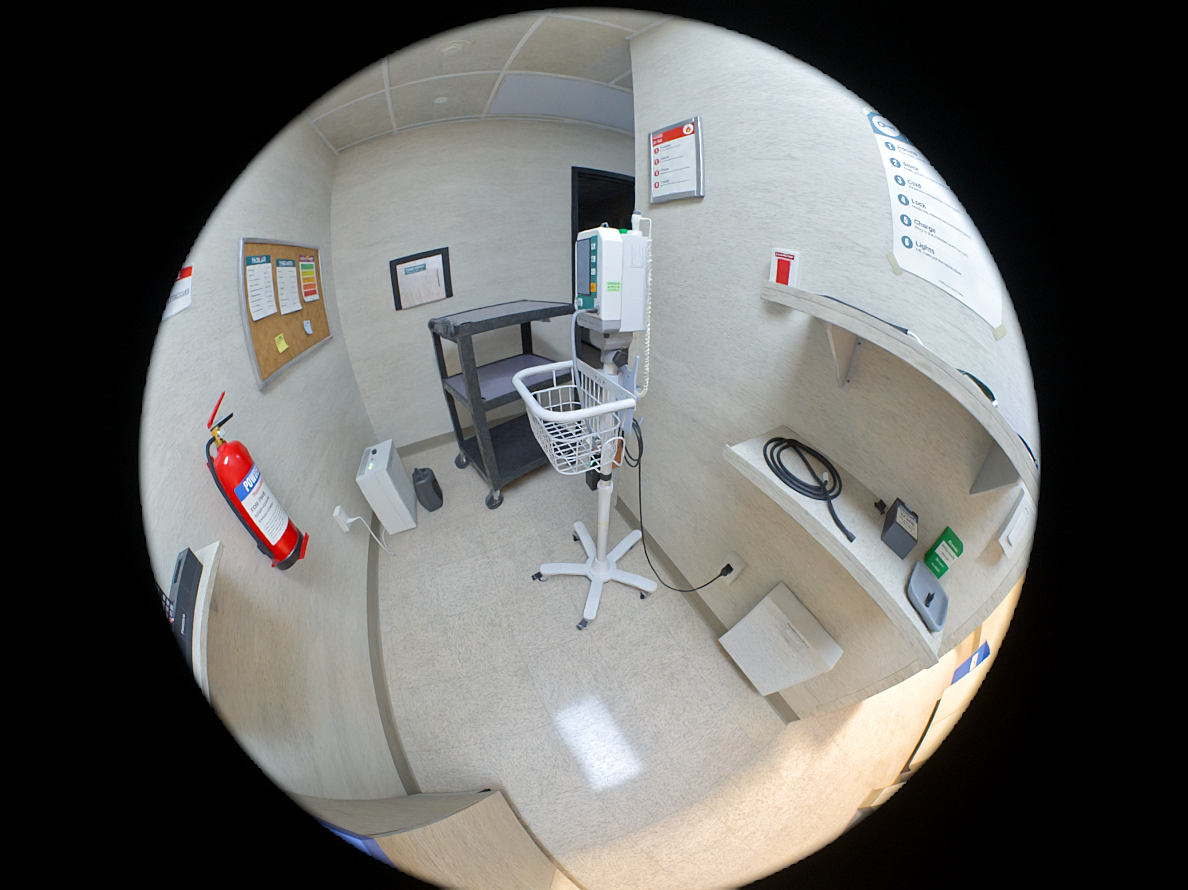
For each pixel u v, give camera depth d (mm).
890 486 344
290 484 647
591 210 3711
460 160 969
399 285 1330
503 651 981
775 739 557
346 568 907
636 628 1082
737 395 698
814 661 477
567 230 1635
